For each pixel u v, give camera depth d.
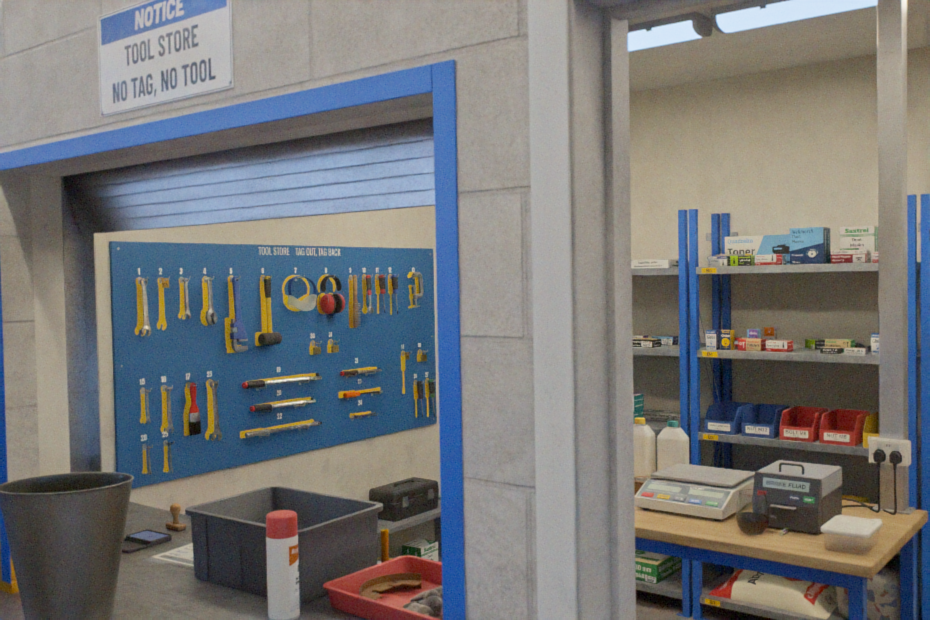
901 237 2.933
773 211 4.605
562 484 1.183
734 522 2.883
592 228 1.197
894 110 2.933
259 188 1.842
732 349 4.364
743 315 4.718
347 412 4.661
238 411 4.118
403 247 5.023
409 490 4.704
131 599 2.071
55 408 2.209
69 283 2.287
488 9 1.237
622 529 1.240
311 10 1.447
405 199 1.628
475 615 1.287
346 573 2.119
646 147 5.021
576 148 1.165
